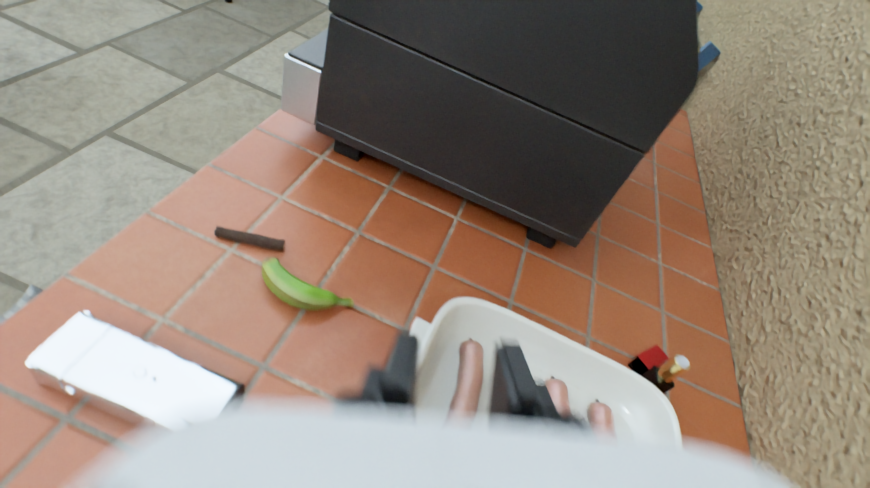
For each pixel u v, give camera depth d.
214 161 0.572
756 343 0.583
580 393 0.494
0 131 1.519
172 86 1.923
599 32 0.437
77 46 1.918
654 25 0.421
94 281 0.427
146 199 1.508
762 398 0.536
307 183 0.593
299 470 0.059
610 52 0.445
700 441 0.506
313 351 0.444
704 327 0.632
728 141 0.884
